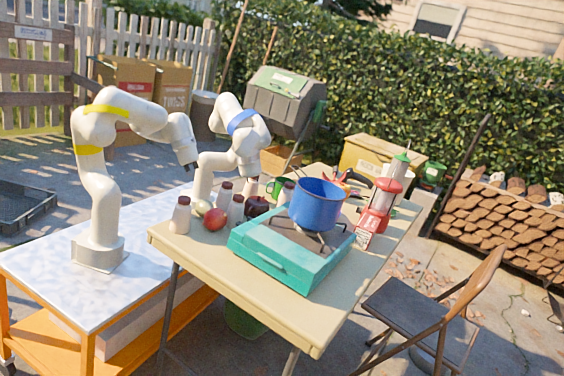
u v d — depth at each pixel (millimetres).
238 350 1637
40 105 3132
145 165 3155
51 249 1173
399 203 1713
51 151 2963
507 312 2441
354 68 3730
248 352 1640
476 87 3249
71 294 1028
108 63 3053
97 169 1126
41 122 3199
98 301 1029
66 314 965
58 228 2104
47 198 2271
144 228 1401
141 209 1518
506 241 2847
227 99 1284
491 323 2285
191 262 989
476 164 3361
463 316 1501
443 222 3087
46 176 2592
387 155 3135
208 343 1632
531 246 2759
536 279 2985
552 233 2677
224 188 1202
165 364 1487
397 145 3684
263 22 4182
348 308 953
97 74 3179
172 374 1454
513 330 2273
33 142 3032
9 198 2236
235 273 970
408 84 3443
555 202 2656
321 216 1027
